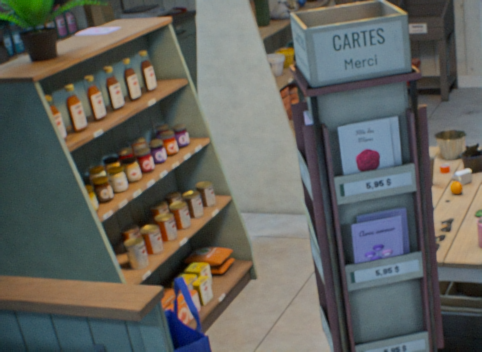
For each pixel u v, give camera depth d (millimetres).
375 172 2014
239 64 4969
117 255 3835
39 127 3254
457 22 7289
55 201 3398
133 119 4030
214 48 4974
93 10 6474
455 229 3070
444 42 6965
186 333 3466
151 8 7328
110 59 3837
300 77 2031
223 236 4491
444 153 3715
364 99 1980
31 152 3323
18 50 5829
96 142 3766
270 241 4990
